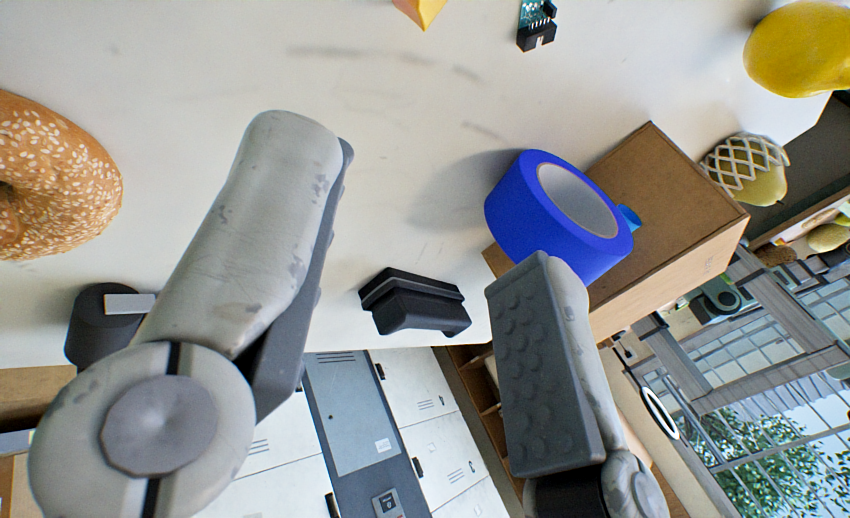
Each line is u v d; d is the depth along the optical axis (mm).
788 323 1138
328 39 181
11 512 943
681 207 341
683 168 344
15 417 1120
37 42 141
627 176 370
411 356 2413
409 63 210
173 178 207
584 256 270
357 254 344
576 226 270
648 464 2245
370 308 391
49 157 151
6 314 236
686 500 2257
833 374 1152
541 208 266
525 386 62
